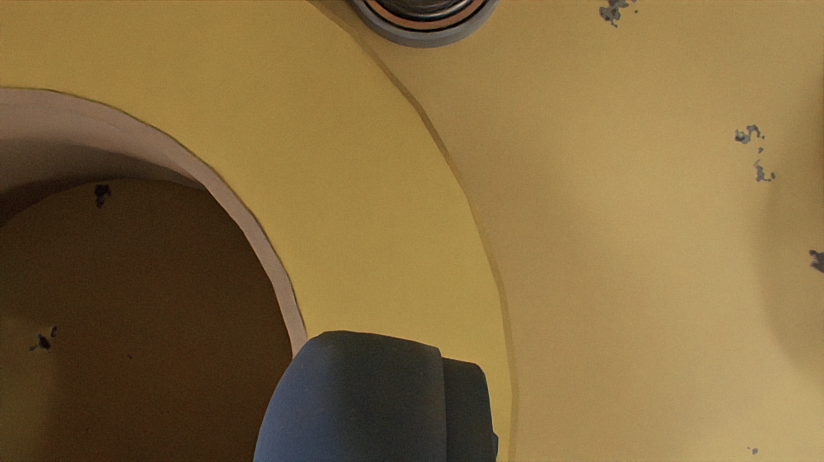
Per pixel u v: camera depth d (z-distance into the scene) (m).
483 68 0.229
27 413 0.224
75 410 0.224
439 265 0.151
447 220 0.151
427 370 0.082
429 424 0.077
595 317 0.225
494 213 0.227
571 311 0.225
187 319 0.225
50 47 0.153
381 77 0.152
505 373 0.150
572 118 0.228
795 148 0.227
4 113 0.159
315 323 0.150
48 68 0.153
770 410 0.224
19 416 0.224
